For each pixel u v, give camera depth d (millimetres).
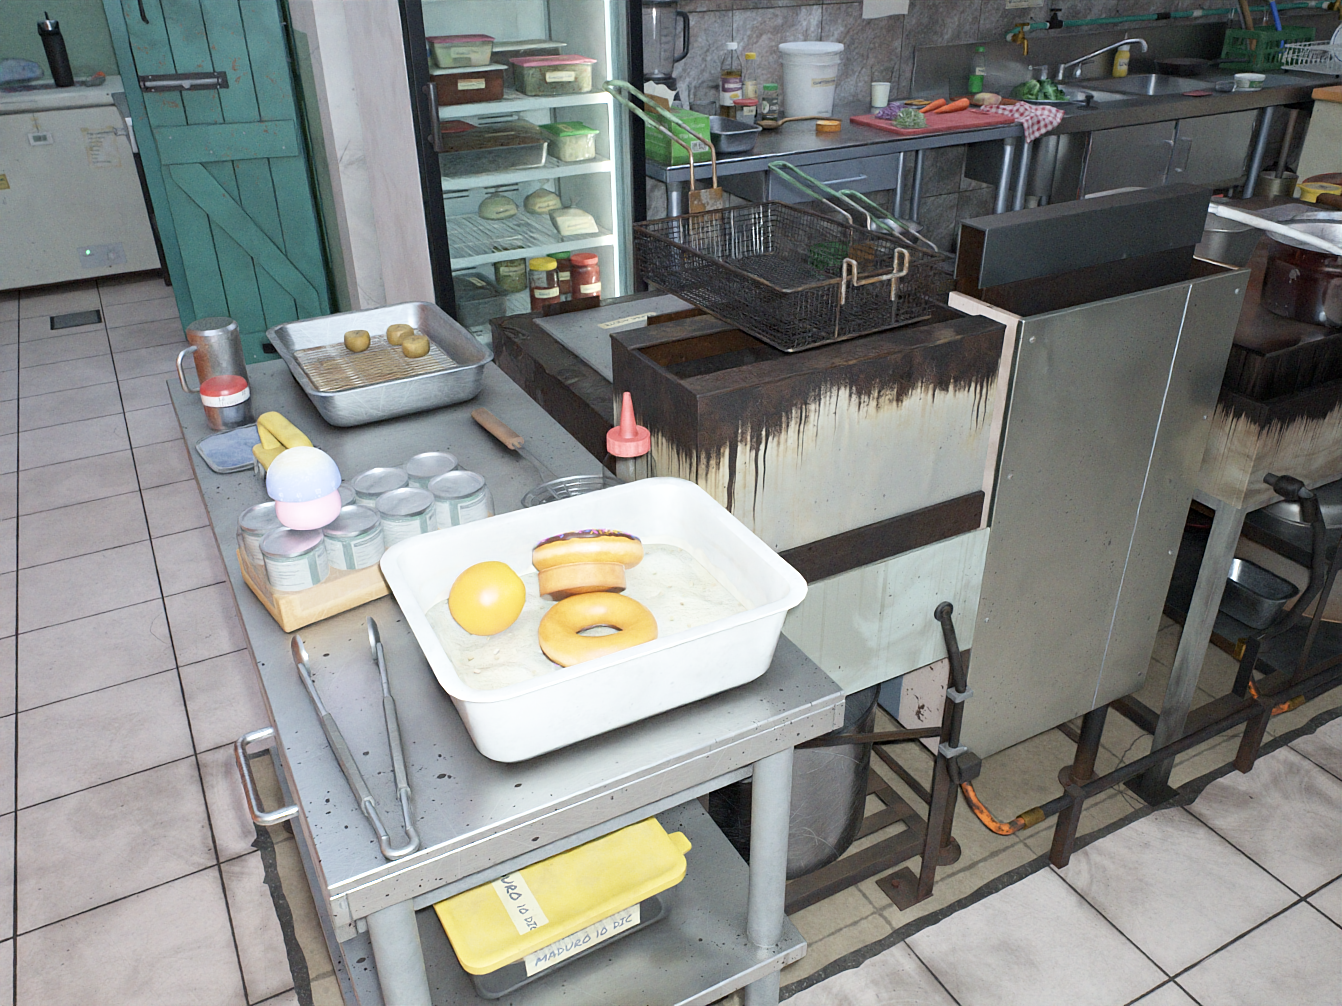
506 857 836
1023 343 1408
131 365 4129
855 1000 1681
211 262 3494
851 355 1262
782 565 946
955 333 1322
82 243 4891
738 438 1220
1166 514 1744
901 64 3855
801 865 1685
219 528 1218
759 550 969
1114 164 3716
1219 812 2017
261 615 1064
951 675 1604
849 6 3656
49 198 4755
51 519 3074
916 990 1695
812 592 1375
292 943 1789
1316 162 4005
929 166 4113
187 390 1508
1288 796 2050
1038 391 1463
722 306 1363
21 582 2783
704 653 890
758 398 1209
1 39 5001
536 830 839
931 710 1786
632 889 1088
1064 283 1527
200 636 2561
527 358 1652
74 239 4869
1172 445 1669
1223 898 1843
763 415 1223
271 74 3289
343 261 3377
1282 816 2006
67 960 1768
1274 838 1959
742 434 1220
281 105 3336
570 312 1794
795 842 1655
